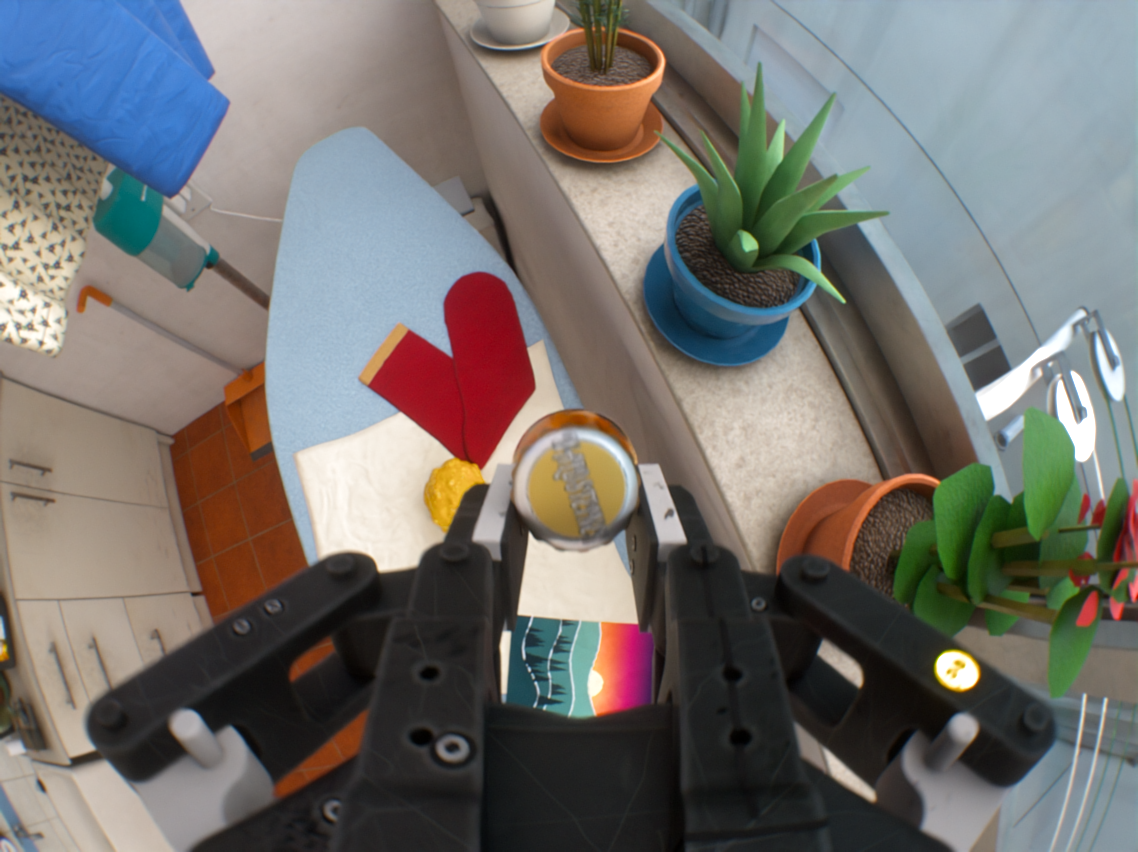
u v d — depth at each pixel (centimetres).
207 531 138.9
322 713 6.4
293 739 5.6
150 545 112.3
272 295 53.5
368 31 59.8
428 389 49.3
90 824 46.3
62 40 8.9
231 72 52.1
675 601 6.7
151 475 124.8
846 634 5.7
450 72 77.4
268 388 50.8
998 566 14.7
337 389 50.2
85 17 9.5
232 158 69.7
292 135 73.5
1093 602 8.4
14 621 45.5
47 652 53.0
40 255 22.8
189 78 24.1
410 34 64.5
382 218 54.5
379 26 59.8
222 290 101.9
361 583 7.0
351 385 50.2
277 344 51.9
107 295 73.0
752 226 28.4
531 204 70.4
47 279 24.8
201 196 71.8
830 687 6.8
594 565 45.3
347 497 47.8
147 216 51.5
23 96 8.7
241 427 142.6
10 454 61.1
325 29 54.9
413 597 6.7
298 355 51.4
